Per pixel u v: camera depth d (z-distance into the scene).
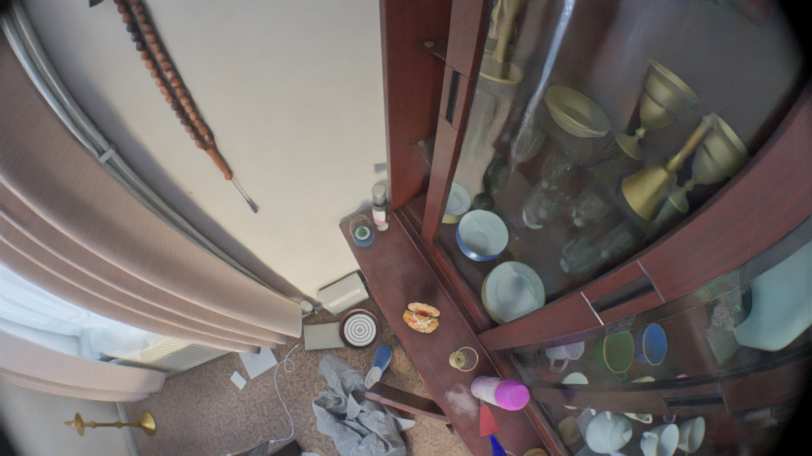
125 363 0.686
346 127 0.585
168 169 0.394
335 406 1.105
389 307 0.706
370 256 0.789
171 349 0.822
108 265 0.267
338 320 1.435
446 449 1.032
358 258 0.785
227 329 0.624
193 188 0.465
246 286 0.685
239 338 0.744
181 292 0.406
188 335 0.570
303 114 0.496
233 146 0.457
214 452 0.928
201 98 0.342
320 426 0.979
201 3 0.222
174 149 0.375
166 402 1.044
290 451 0.922
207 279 0.501
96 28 0.130
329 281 1.236
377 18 0.397
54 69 0.104
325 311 1.462
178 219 0.473
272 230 0.728
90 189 0.207
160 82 0.262
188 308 0.477
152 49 0.217
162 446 0.855
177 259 0.409
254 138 0.473
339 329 1.334
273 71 0.386
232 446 0.974
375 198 0.680
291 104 0.462
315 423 1.112
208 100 0.354
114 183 0.264
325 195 0.738
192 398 1.099
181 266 0.418
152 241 0.344
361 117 0.584
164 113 0.314
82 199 0.190
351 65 0.459
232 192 0.542
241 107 0.405
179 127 0.352
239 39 0.306
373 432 0.980
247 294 0.677
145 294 0.348
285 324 0.906
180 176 0.424
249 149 0.486
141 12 0.164
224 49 0.304
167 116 0.322
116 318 0.328
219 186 0.506
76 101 0.173
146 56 0.217
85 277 0.231
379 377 1.219
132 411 0.932
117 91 0.225
